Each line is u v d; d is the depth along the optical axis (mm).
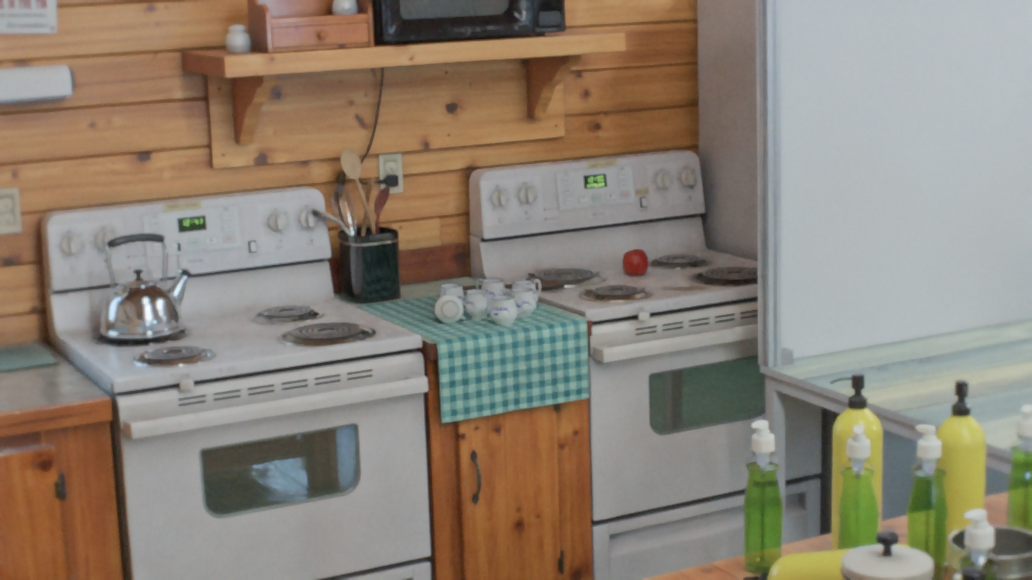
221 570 3944
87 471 3787
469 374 4124
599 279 4799
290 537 4015
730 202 5061
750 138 4931
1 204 4250
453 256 4863
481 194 4778
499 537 4260
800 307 4367
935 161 4497
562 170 4897
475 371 4130
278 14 4308
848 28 4294
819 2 4240
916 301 4544
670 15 5105
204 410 3855
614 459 4418
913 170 4467
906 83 4409
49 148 4292
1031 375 4141
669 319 4427
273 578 4011
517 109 4887
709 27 5046
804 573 2337
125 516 3836
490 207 4789
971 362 4289
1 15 4179
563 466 4341
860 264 4435
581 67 4988
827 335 4423
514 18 4443
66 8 4256
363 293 4546
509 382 4183
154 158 4426
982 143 4563
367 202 4653
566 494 4359
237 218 4445
